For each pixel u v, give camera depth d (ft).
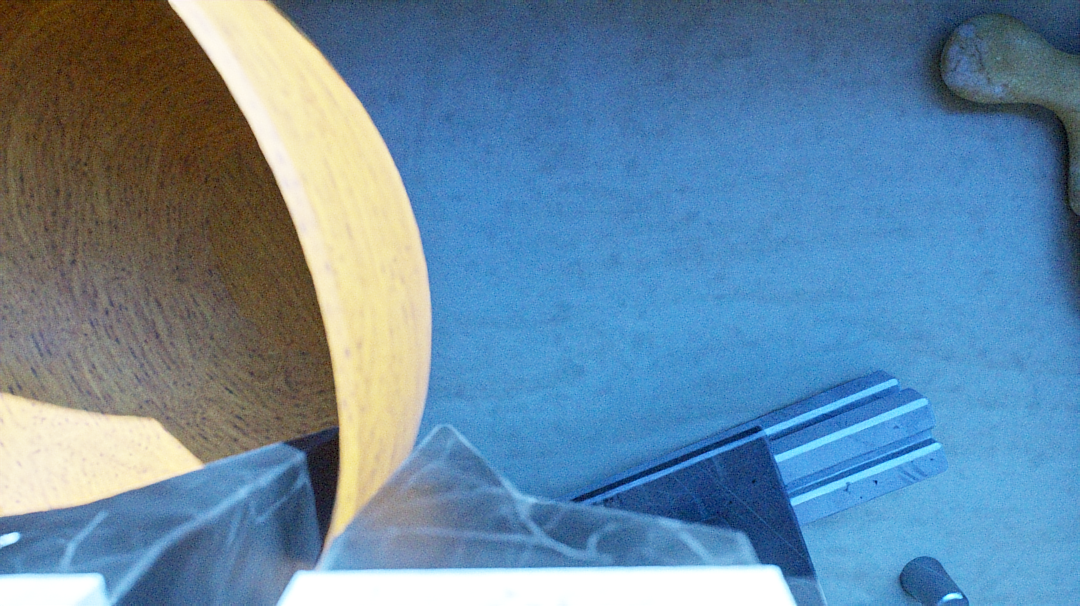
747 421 0.855
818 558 0.911
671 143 0.764
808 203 0.788
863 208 0.792
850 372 0.844
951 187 0.791
